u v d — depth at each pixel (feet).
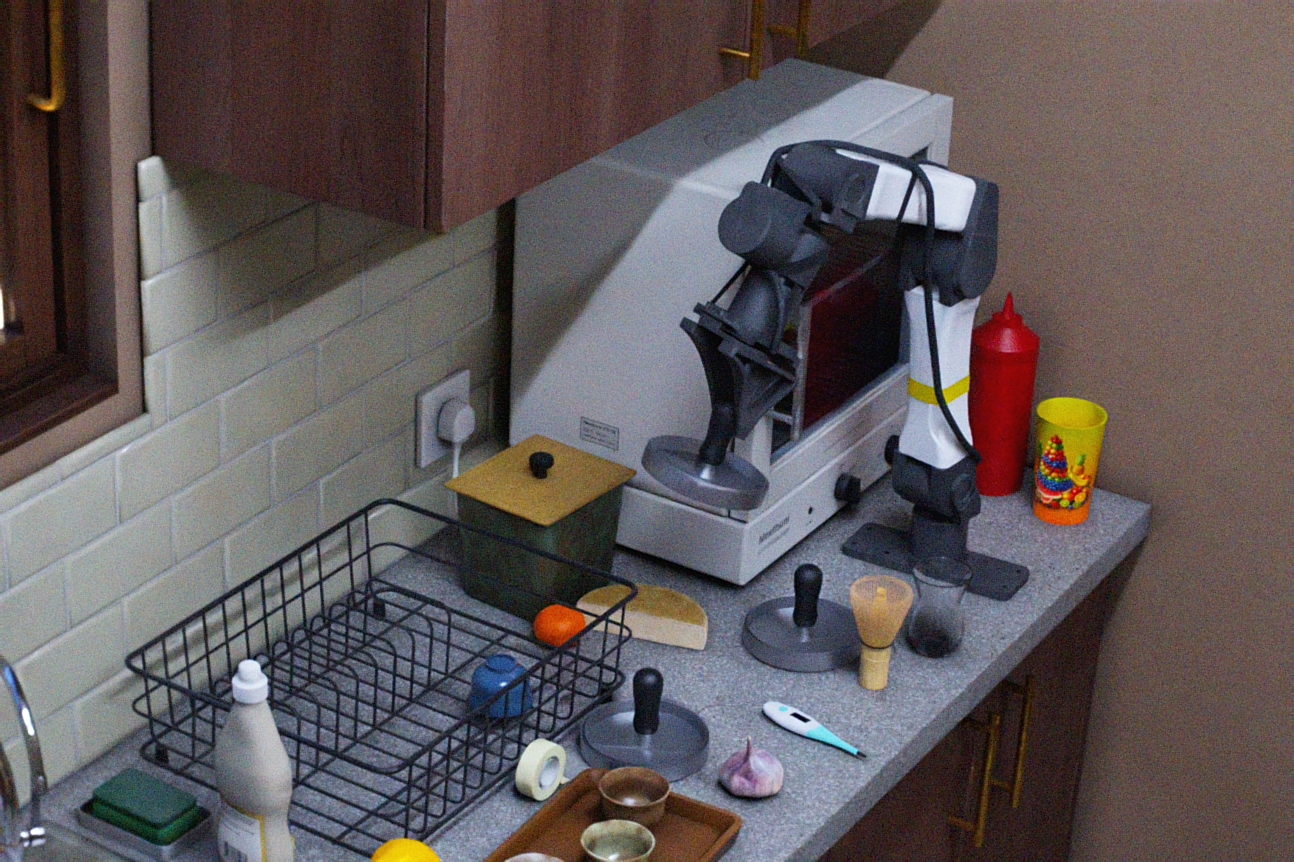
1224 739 10.770
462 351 9.861
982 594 9.853
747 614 9.544
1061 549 10.194
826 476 10.101
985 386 10.364
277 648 9.313
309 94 7.697
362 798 8.541
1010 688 9.930
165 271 8.290
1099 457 10.621
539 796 8.543
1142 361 10.369
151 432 8.447
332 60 7.608
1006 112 10.295
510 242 9.941
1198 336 10.202
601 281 9.589
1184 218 10.057
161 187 8.151
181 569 8.764
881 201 8.836
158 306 8.297
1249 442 10.245
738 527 9.662
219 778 7.959
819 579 9.375
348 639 9.141
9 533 7.972
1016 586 9.869
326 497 9.370
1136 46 9.907
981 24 10.214
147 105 8.047
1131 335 10.354
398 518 9.797
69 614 8.329
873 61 10.520
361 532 9.618
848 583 9.899
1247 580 10.461
